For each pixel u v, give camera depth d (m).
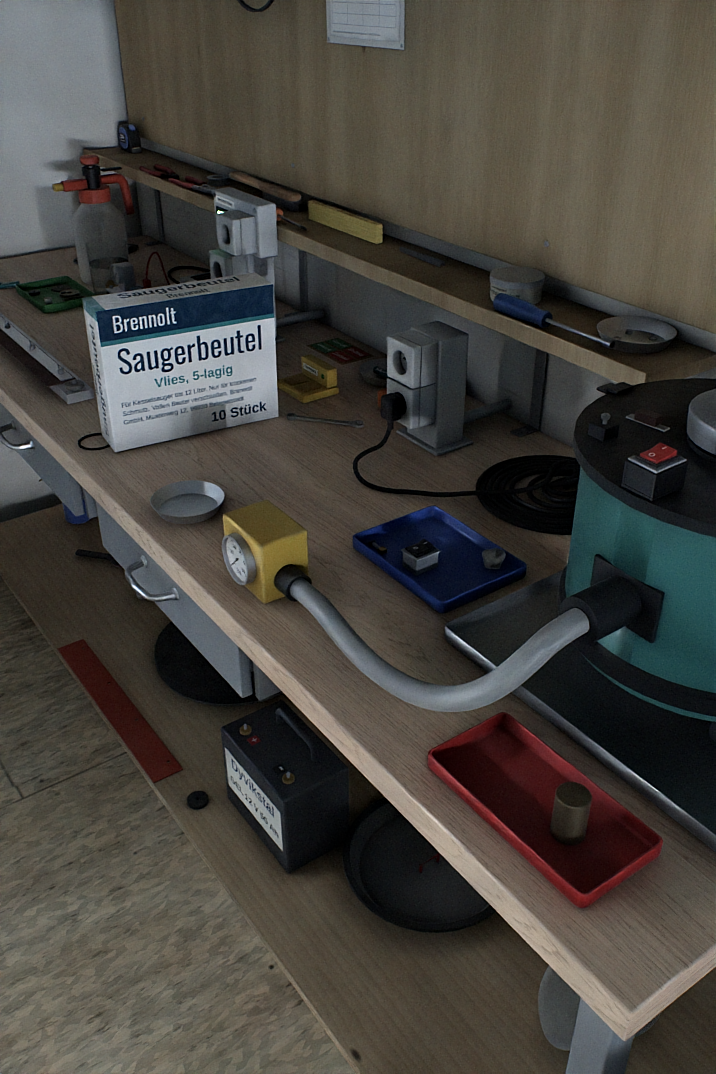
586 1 1.316
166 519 1.420
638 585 0.952
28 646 2.620
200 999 1.754
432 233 1.727
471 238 1.649
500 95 1.495
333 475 1.544
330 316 2.120
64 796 2.166
